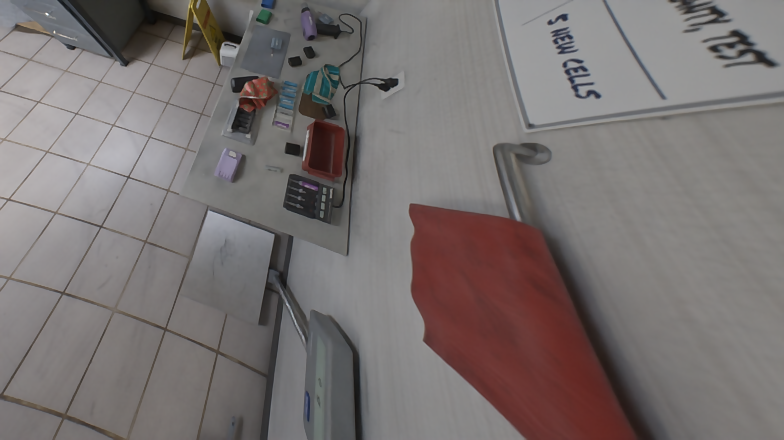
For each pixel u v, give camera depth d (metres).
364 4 1.337
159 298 1.253
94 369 1.152
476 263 0.363
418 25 0.773
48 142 1.565
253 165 0.855
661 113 0.309
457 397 0.415
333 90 1.021
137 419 1.104
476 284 0.356
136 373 1.150
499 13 0.515
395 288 0.554
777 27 0.285
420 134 0.607
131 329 1.203
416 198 0.560
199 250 1.285
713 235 0.274
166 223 1.398
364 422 0.575
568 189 0.348
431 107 0.600
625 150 0.321
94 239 1.348
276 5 1.238
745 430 0.257
